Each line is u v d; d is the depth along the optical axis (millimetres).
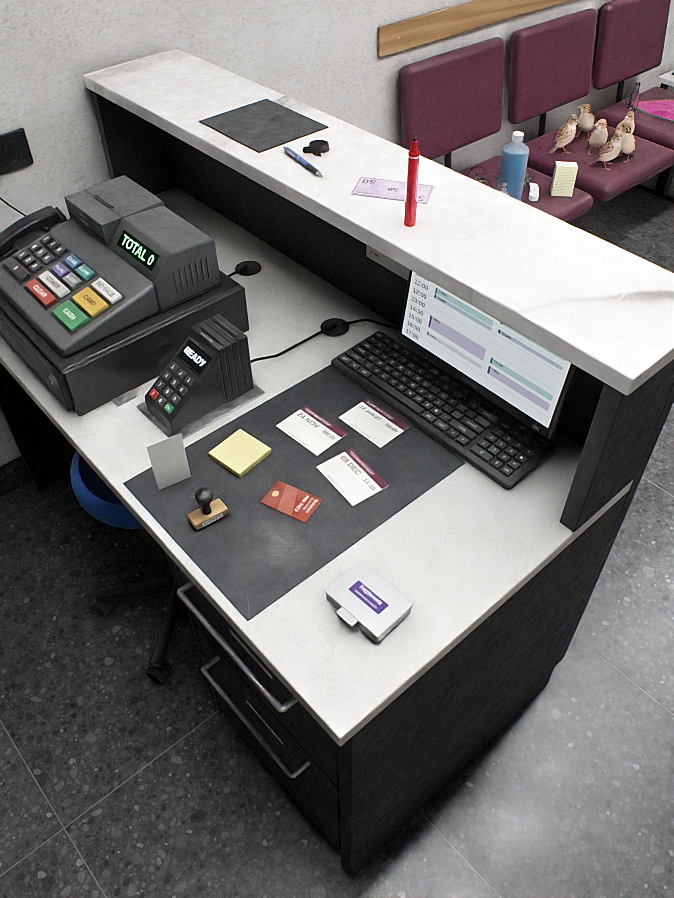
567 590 1353
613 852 1512
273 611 1064
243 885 1476
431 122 2443
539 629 1373
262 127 1428
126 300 1328
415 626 1046
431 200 1225
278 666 1005
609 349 951
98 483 1562
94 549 2064
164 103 1528
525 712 1730
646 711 1726
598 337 968
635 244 3171
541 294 1036
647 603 1932
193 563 1123
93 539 2088
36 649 1848
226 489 1222
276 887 1474
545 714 1726
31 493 2208
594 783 1612
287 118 1458
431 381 1380
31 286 1390
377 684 986
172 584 1861
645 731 1693
